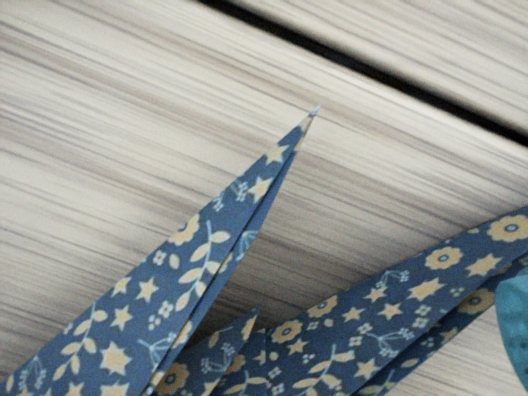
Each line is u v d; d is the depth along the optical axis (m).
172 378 0.095
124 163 0.099
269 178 0.084
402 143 0.100
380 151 0.100
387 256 0.106
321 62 0.096
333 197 0.102
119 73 0.094
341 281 0.107
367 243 0.105
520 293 0.081
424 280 0.099
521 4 0.094
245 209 0.084
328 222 0.104
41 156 0.097
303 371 0.093
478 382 0.116
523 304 0.081
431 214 0.104
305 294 0.108
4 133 0.096
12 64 0.093
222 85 0.096
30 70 0.093
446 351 0.113
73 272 0.104
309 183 0.101
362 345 0.092
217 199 0.087
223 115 0.097
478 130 0.101
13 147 0.097
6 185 0.099
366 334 0.094
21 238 0.102
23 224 0.101
